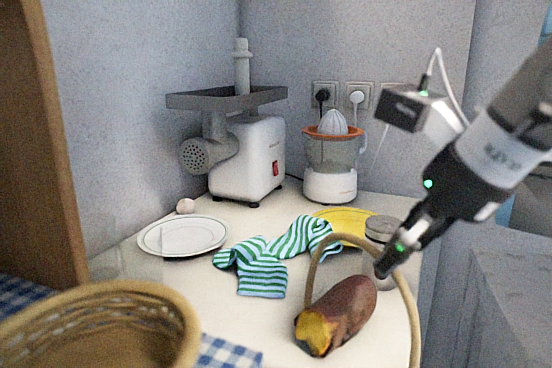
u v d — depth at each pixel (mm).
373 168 1094
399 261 376
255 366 361
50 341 334
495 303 556
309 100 1115
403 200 988
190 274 650
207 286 616
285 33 1088
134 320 363
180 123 929
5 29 371
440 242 1075
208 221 826
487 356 1154
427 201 392
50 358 336
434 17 925
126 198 794
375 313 553
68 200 419
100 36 682
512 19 895
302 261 692
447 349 1201
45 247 452
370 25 990
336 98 1075
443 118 342
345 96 1063
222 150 816
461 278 1119
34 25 362
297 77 1110
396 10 955
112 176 751
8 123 413
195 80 964
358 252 725
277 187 1061
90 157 697
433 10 921
